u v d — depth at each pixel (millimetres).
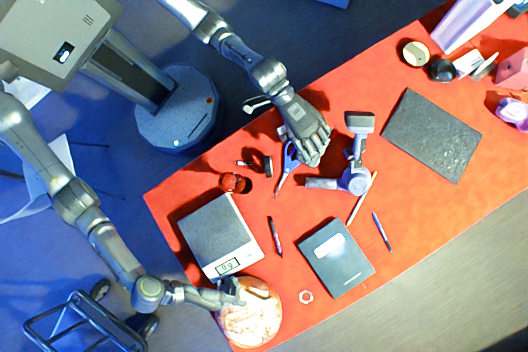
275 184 937
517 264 1581
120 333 1631
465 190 845
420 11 1764
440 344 1619
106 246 673
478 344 1585
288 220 924
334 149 917
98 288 1798
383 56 910
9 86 1327
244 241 897
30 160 666
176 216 980
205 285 950
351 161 815
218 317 853
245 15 1945
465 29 743
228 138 969
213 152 974
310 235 910
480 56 834
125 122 2028
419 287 1666
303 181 925
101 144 2049
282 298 911
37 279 2076
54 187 683
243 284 858
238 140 964
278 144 944
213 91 1668
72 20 709
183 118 1684
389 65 905
